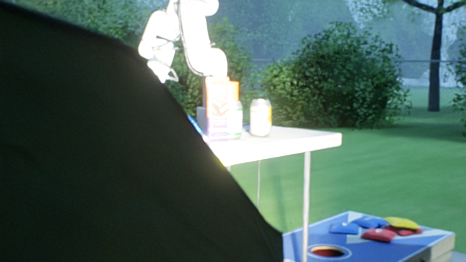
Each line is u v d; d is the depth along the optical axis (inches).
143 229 16.75
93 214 15.42
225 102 66.97
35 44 13.74
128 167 16.16
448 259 110.24
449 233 110.18
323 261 93.49
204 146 18.24
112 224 15.93
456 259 112.86
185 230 17.91
